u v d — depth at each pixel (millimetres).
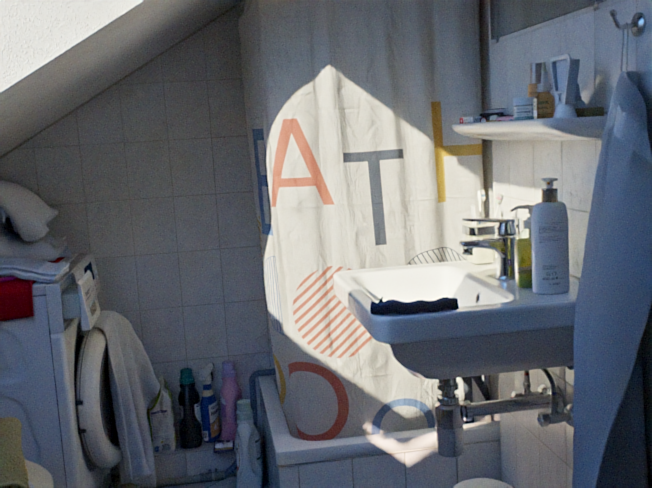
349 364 2231
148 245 2812
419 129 2153
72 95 2403
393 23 2113
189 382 2805
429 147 2160
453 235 2229
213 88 2776
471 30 2089
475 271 1894
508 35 1970
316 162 2139
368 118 2135
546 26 1755
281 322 2408
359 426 2270
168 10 2054
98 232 2779
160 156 2778
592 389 1411
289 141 2126
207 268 2856
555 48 1719
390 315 1497
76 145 2729
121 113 2739
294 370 2266
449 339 1540
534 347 1587
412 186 2184
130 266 2812
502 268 1768
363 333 2219
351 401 2252
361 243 2179
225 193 2831
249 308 2900
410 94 2149
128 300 2827
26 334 2086
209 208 2829
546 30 1755
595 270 1445
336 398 2248
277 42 2084
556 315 1520
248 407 2665
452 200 2207
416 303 1498
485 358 1583
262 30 2089
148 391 2650
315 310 2202
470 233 1951
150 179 2783
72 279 2285
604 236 1386
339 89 2114
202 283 2861
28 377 2102
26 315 2064
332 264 2184
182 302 2859
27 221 2251
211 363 2875
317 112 2114
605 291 1383
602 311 1389
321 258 2177
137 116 2748
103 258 2794
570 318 1526
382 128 2140
